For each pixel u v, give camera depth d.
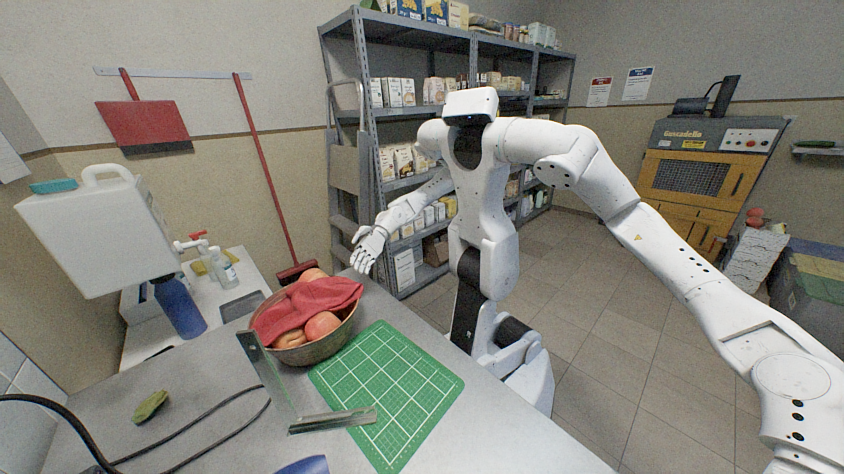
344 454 0.451
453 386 0.548
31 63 0.967
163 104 1.175
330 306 0.654
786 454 0.303
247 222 1.582
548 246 2.813
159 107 1.170
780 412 0.314
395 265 1.954
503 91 2.206
